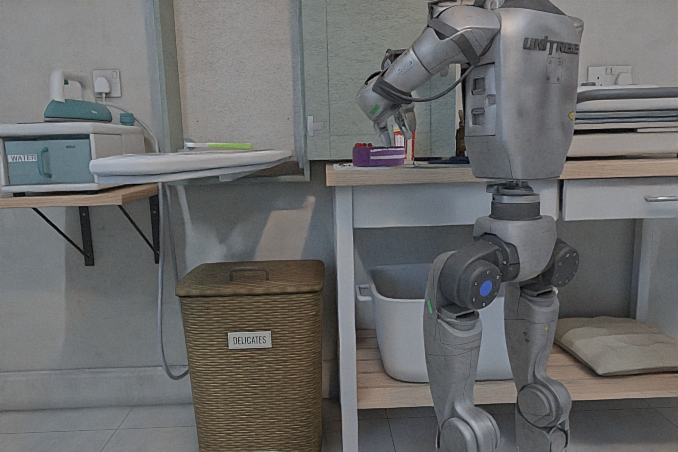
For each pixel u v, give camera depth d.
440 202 1.212
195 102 1.665
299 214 1.744
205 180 1.557
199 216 1.737
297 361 1.385
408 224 1.219
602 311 1.827
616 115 1.246
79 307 1.778
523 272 0.919
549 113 0.875
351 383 1.269
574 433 1.572
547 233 0.927
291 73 1.658
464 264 0.884
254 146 1.692
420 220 1.218
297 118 1.681
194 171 0.768
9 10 1.618
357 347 1.638
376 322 1.494
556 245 1.007
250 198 1.732
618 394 1.302
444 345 0.934
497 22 0.819
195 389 1.408
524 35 0.818
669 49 1.687
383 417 1.695
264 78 1.659
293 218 1.746
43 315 1.779
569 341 1.521
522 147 0.855
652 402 1.741
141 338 1.801
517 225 0.893
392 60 1.031
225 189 1.725
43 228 1.731
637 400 1.757
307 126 1.503
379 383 1.387
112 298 1.775
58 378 1.800
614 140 1.276
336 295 1.729
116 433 1.646
